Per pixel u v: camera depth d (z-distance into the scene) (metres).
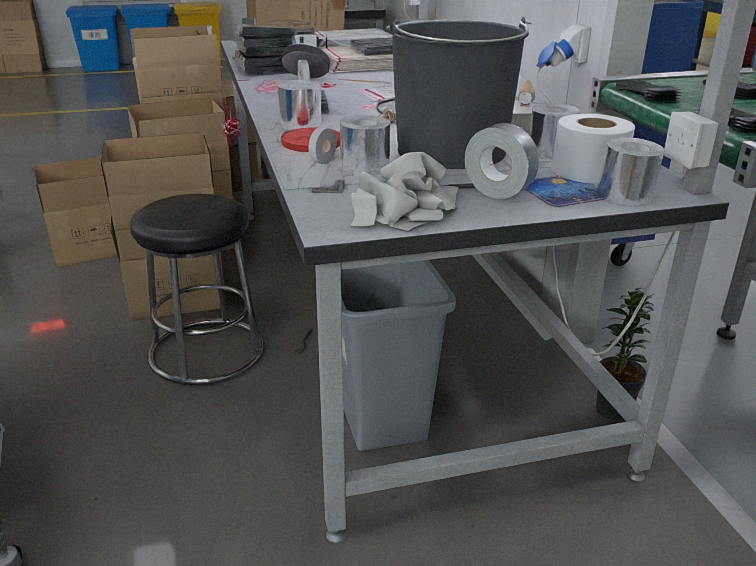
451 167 1.562
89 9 5.533
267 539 1.627
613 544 1.620
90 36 5.621
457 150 1.541
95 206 2.749
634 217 1.371
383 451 1.884
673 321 1.565
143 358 2.251
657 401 1.672
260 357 2.244
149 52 2.779
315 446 1.900
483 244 1.313
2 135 4.263
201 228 1.948
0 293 2.605
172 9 5.955
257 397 2.081
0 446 1.409
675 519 1.686
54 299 2.570
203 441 1.914
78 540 1.622
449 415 2.015
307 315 2.483
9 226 3.120
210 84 2.914
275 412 2.022
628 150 1.370
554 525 1.668
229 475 1.804
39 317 2.462
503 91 1.506
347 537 1.634
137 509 1.704
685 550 1.607
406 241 1.269
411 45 1.468
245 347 2.308
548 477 1.804
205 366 2.215
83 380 2.148
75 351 2.282
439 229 1.292
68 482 1.780
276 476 1.802
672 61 2.407
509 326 2.428
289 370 2.199
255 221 3.182
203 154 2.247
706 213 1.411
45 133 4.303
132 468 1.824
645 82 1.760
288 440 1.920
